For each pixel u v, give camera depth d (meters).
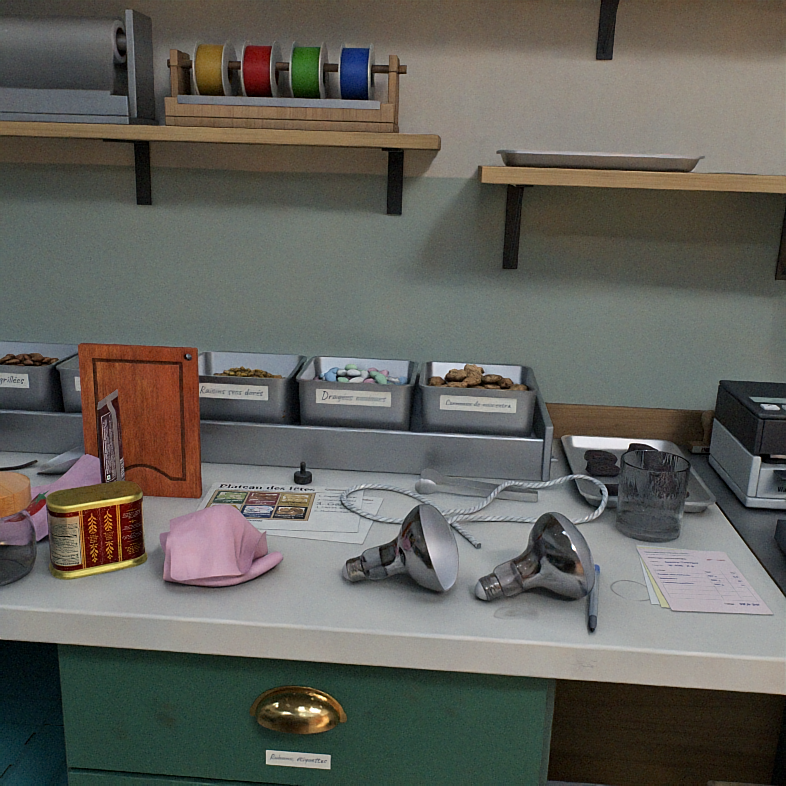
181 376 1.105
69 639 0.866
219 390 1.271
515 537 1.058
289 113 1.220
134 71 1.246
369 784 0.926
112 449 1.019
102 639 0.863
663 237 1.361
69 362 1.322
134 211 1.413
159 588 0.906
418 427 1.368
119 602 0.875
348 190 1.378
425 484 1.179
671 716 1.567
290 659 0.854
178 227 1.414
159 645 0.860
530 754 0.901
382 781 0.923
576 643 0.828
